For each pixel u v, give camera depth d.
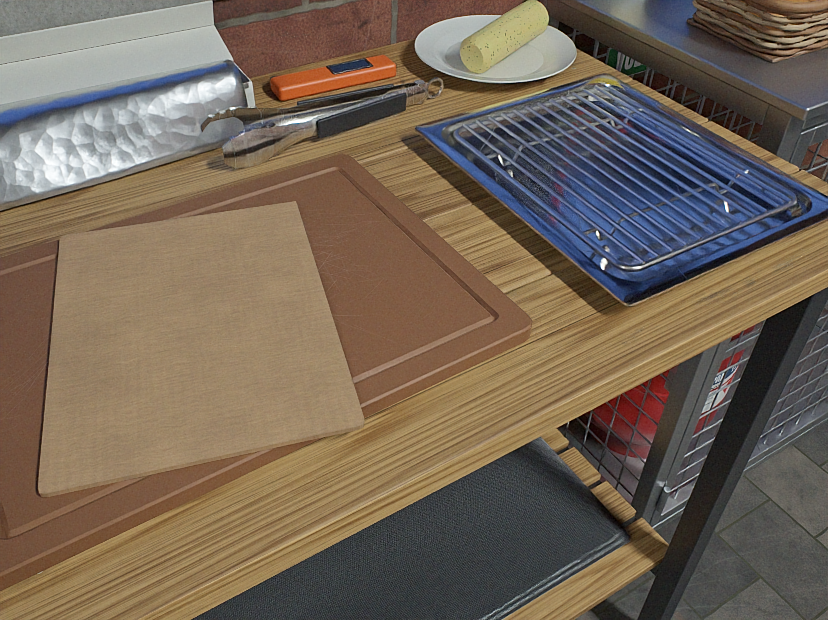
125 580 0.438
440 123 0.802
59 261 0.624
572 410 0.555
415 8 1.016
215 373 0.533
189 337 0.560
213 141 0.789
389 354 0.554
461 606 1.065
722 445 0.932
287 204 0.689
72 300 0.589
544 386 0.553
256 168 0.770
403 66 0.951
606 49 1.254
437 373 0.545
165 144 0.764
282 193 0.709
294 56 0.963
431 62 0.918
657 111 0.833
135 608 0.426
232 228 0.661
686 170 0.774
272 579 1.094
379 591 1.079
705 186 0.707
